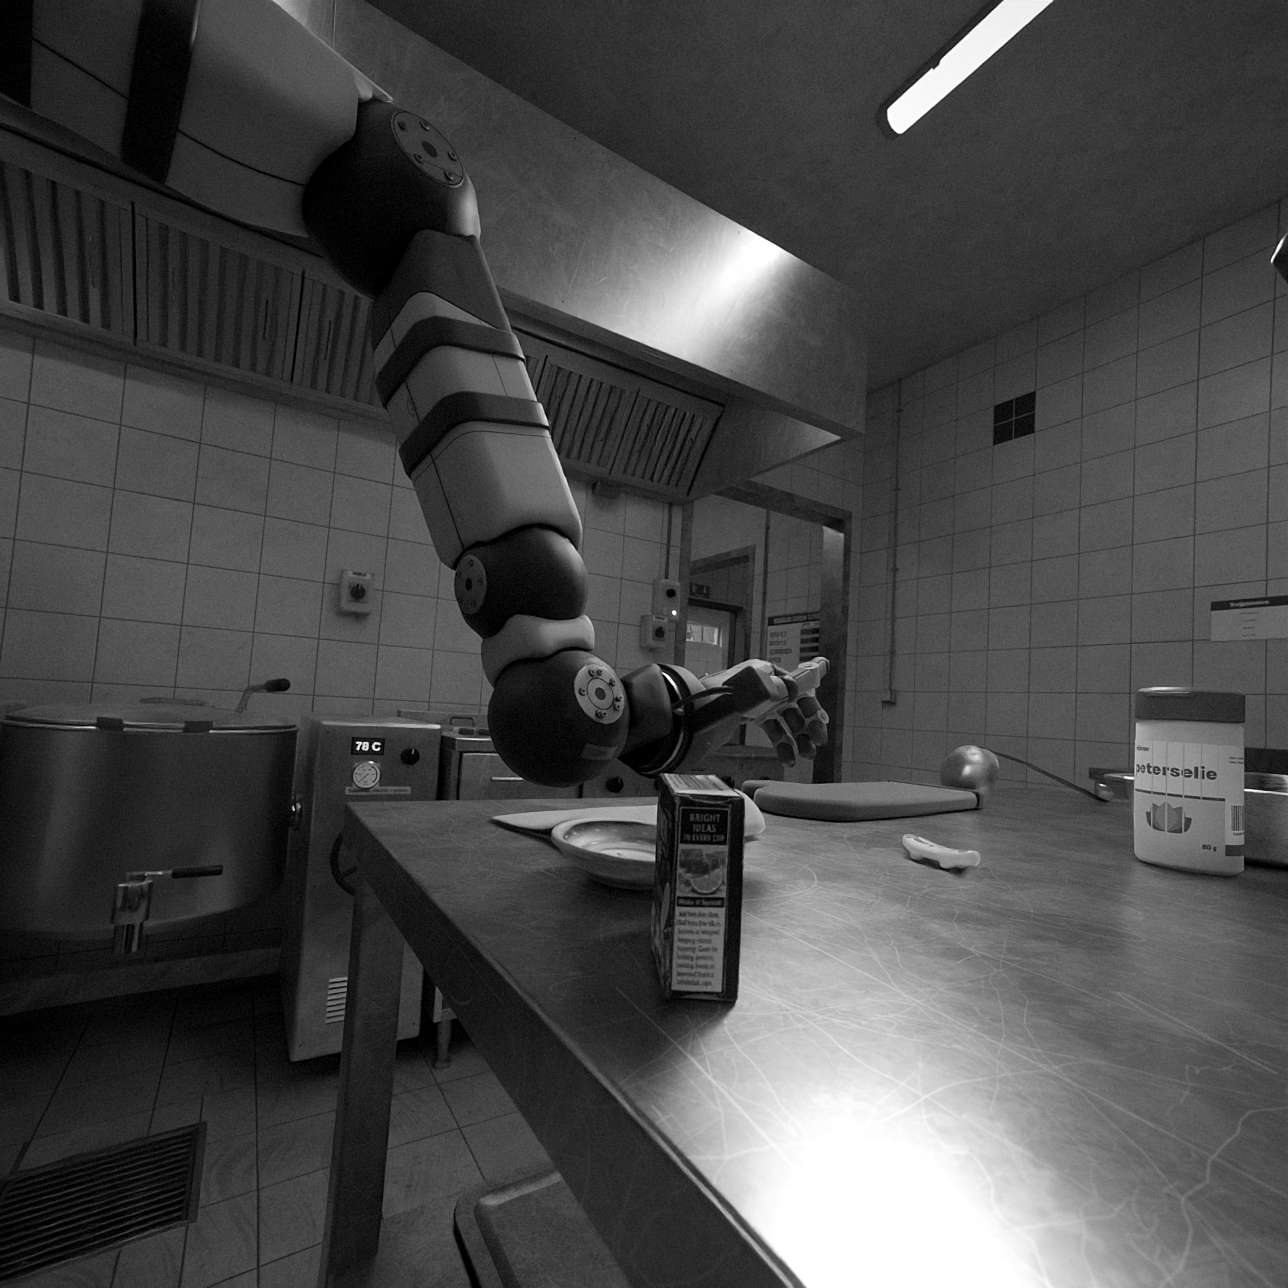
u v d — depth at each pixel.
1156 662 2.546
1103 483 2.758
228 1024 1.946
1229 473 2.410
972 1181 0.148
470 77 1.527
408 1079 1.719
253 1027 1.941
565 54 1.971
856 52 1.918
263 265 2.005
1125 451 2.699
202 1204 1.284
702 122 2.160
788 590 4.327
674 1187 0.149
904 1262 0.125
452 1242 0.585
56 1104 1.565
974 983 0.263
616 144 2.263
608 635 2.942
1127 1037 0.224
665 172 2.366
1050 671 2.877
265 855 1.657
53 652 1.947
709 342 1.886
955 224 2.531
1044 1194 0.146
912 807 0.736
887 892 0.399
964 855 0.462
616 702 0.318
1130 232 2.535
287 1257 1.175
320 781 1.627
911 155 2.240
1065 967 0.287
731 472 2.799
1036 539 2.976
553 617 0.329
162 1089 1.629
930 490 3.471
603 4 1.832
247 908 1.629
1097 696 2.710
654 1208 0.154
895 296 2.973
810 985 0.252
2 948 1.884
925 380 3.551
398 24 1.446
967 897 0.397
